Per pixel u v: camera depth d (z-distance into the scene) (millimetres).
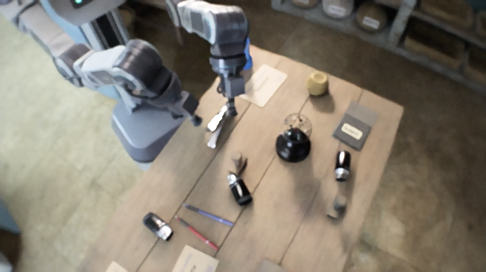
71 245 1449
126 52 445
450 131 1612
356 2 2109
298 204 719
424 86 1789
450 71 1768
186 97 520
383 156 762
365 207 700
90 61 578
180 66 2006
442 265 1251
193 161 798
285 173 762
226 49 529
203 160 797
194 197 748
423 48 1782
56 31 656
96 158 1702
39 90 2030
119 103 1556
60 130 1828
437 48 1843
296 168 766
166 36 2176
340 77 1865
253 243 682
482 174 1455
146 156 1440
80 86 671
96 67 524
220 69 545
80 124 1836
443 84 1789
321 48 2001
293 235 683
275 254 665
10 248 1448
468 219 1343
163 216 729
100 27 1071
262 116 851
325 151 783
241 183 717
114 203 1556
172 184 770
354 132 795
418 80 1816
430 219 1373
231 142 817
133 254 685
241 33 515
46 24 651
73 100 1945
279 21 2167
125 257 682
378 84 1818
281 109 858
